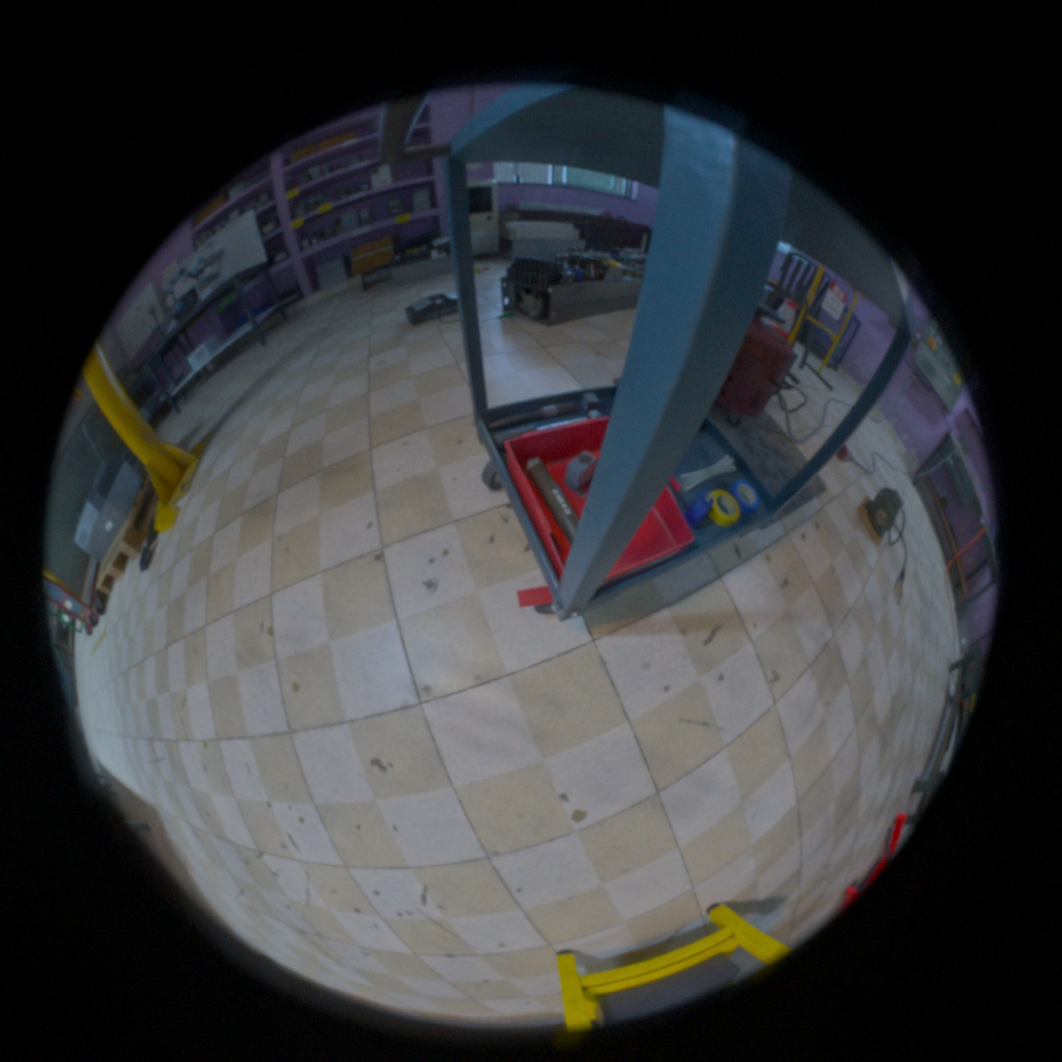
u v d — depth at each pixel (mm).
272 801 316
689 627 484
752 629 475
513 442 389
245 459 707
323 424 734
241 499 630
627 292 1001
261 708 405
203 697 388
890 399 873
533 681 454
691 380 76
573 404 499
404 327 1020
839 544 555
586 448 453
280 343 1239
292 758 371
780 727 383
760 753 367
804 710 387
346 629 486
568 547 399
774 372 493
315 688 436
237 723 381
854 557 536
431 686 449
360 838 316
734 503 414
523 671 461
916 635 378
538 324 971
